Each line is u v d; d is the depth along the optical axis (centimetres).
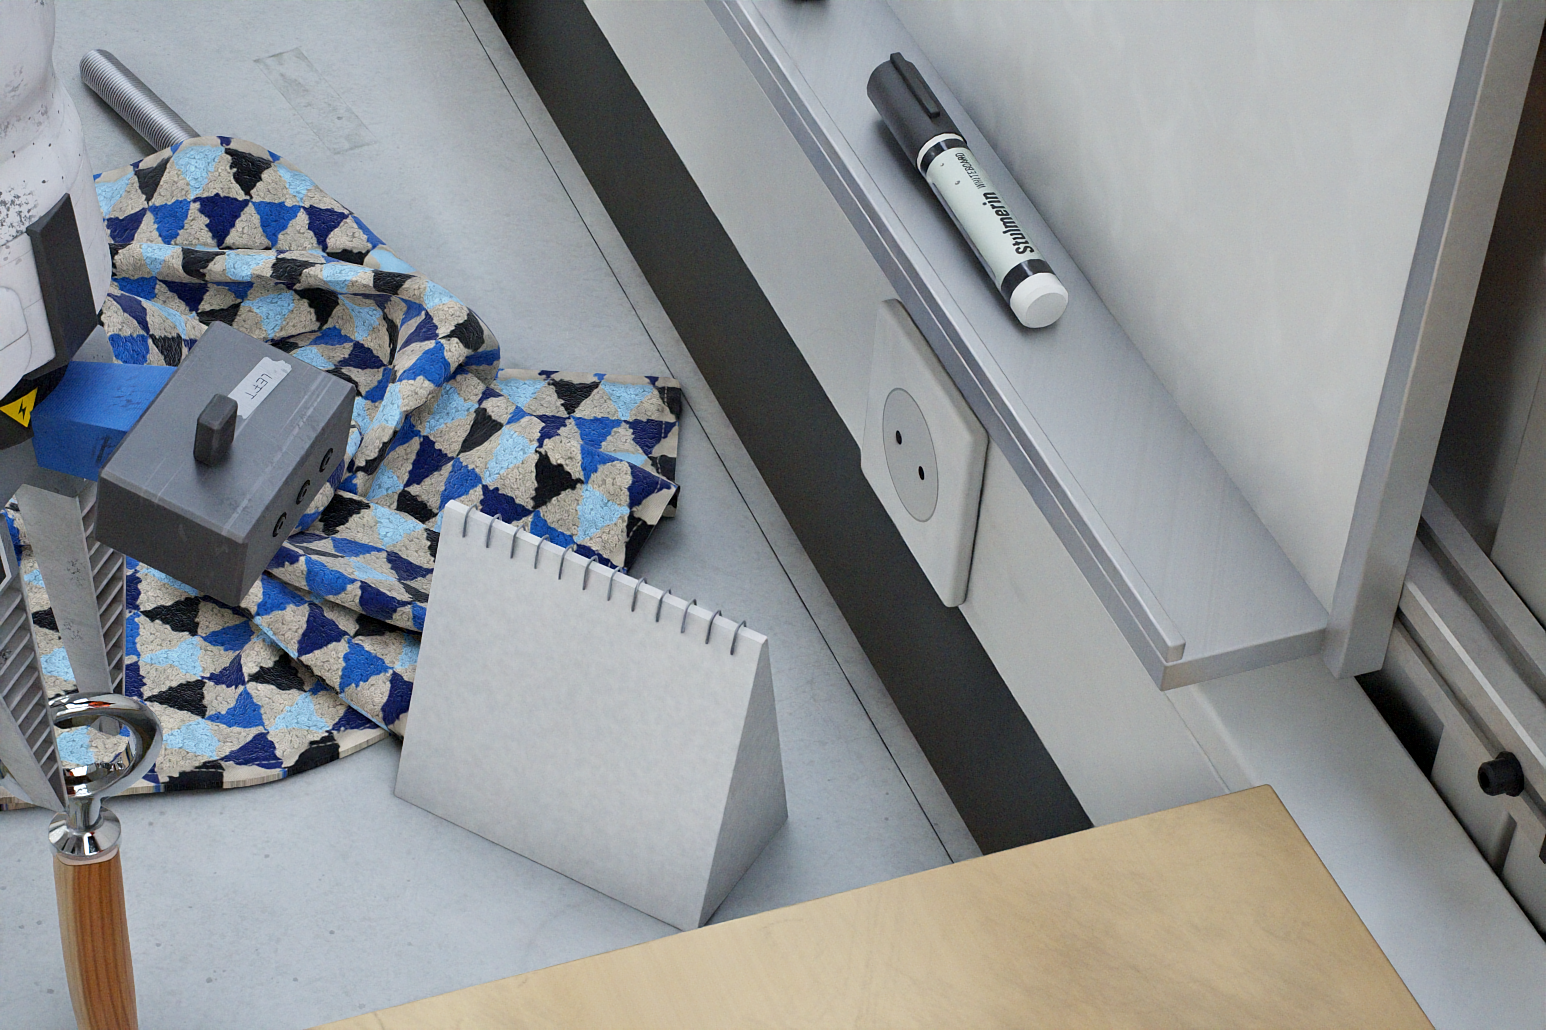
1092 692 125.5
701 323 181.9
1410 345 102.2
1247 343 112.5
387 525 143.1
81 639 113.9
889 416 135.6
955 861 135.1
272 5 173.3
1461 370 113.0
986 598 132.9
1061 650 127.3
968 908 106.4
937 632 159.9
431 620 131.9
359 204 162.3
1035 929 106.0
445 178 164.1
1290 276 108.9
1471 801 114.3
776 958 104.5
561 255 160.5
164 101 167.0
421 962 129.6
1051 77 122.0
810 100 127.9
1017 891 107.1
